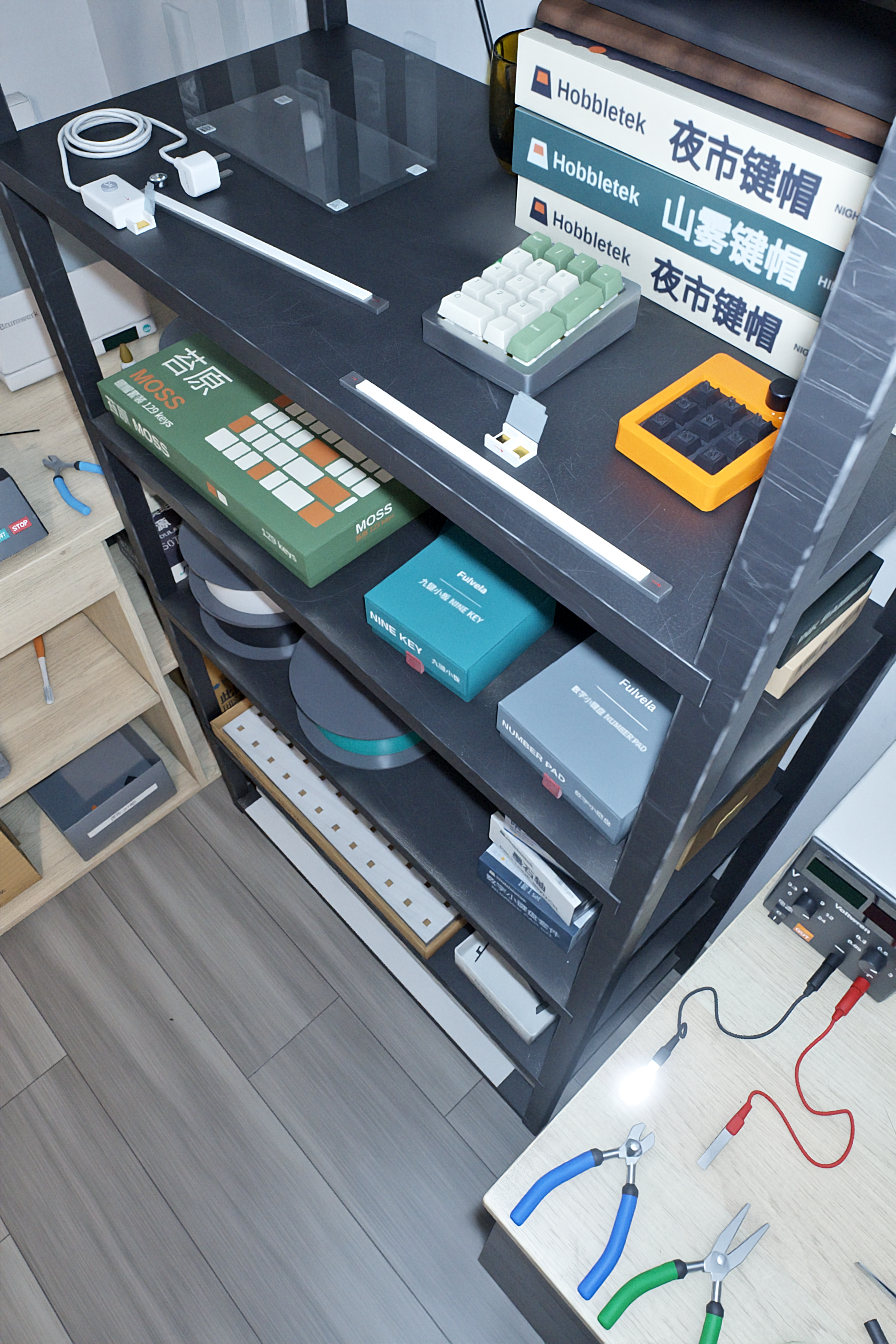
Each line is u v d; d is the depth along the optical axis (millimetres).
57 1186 1362
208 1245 1319
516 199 707
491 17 806
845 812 723
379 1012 1514
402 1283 1294
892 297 272
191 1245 1319
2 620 1136
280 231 678
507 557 512
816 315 545
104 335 1325
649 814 562
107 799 1558
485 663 747
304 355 589
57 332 896
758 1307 655
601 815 671
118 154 744
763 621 392
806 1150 715
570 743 686
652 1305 655
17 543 1095
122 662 1514
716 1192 697
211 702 1443
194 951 1573
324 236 674
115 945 1578
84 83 1349
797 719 760
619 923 692
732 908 1387
